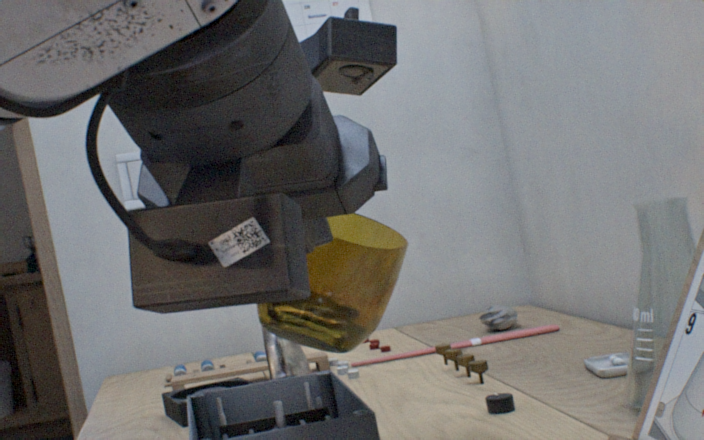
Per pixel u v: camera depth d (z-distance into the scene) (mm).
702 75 885
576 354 1009
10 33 320
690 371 587
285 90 430
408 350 1187
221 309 1371
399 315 1409
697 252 630
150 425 973
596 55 1084
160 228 415
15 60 328
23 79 335
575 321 1216
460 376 986
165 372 1299
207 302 411
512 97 1360
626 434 697
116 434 955
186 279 408
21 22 320
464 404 862
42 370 4809
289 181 484
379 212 1406
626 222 1091
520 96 1330
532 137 1316
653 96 978
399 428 812
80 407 1336
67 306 1339
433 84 1420
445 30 1424
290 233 410
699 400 567
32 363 4802
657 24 944
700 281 613
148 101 405
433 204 1418
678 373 598
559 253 1303
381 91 1409
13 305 4792
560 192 1259
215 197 419
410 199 1413
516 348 1093
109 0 331
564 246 1281
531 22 1243
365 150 499
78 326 1341
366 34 646
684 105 925
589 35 1091
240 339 1374
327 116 489
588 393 835
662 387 610
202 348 1366
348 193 492
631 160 1051
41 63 334
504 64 1365
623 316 1147
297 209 430
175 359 1360
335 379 816
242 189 426
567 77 1169
